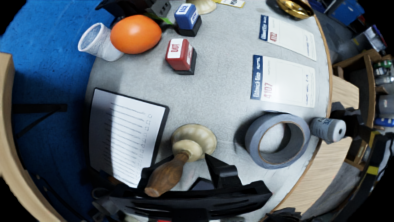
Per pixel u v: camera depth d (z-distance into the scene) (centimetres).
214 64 22.2
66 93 22.6
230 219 20.0
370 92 28.3
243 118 21.3
